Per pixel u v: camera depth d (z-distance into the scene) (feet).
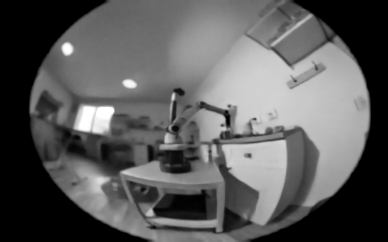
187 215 0.537
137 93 7.806
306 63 0.965
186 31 2.638
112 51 2.682
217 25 2.267
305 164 0.872
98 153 4.040
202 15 1.658
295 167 0.693
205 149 2.647
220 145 1.971
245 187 1.006
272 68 1.972
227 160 1.645
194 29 2.540
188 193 2.256
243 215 0.499
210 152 2.358
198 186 0.762
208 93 5.887
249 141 1.220
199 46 3.697
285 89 1.714
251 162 1.129
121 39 2.143
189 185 0.766
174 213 0.553
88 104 6.510
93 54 2.123
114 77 4.938
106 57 2.902
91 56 2.167
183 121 1.766
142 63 4.399
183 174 1.096
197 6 1.072
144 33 2.286
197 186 0.762
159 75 5.840
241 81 3.266
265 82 2.287
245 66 3.008
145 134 8.264
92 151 4.146
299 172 0.716
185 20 1.932
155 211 0.533
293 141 0.865
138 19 1.268
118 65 3.951
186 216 0.517
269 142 0.972
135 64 4.330
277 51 1.115
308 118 1.157
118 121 7.603
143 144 6.346
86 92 5.403
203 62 4.969
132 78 5.604
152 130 8.724
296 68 1.283
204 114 6.089
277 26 0.829
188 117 1.871
